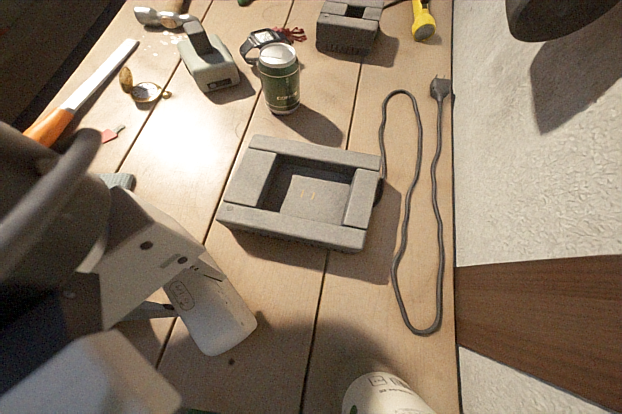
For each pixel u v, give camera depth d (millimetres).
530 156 247
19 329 88
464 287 296
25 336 84
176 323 290
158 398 75
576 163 202
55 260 92
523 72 283
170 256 157
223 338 217
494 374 240
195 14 500
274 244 326
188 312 224
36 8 1380
